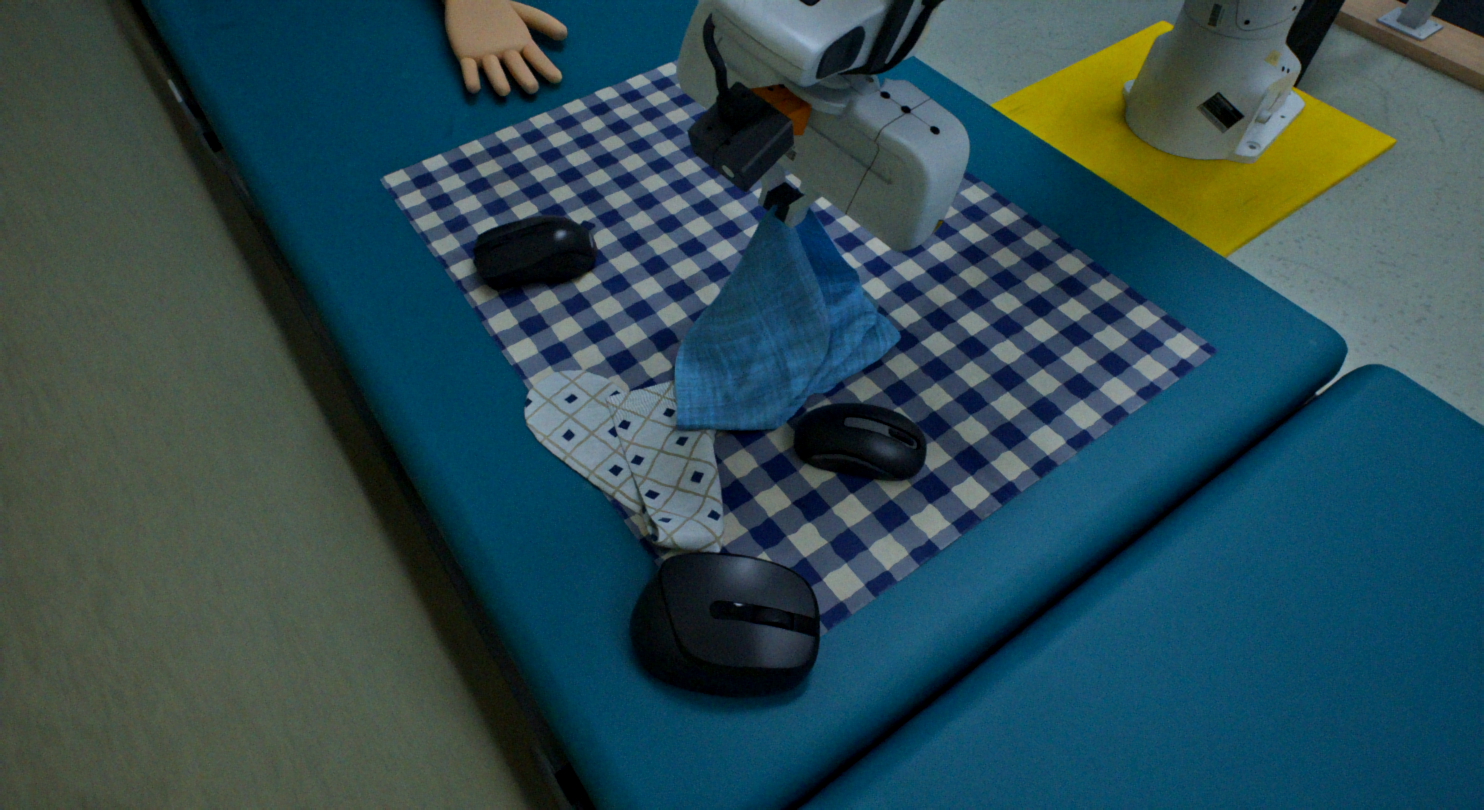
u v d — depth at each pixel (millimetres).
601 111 884
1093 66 1110
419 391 667
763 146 458
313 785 200
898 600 556
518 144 853
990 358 676
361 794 232
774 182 576
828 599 556
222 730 168
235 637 206
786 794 497
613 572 571
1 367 165
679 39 966
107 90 591
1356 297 1655
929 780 490
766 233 591
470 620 1148
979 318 702
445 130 870
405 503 1240
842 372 657
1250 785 485
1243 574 563
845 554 575
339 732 245
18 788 102
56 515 152
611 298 723
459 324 709
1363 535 578
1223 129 964
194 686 167
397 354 690
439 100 902
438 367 681
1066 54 2178
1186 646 534
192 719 158
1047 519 590
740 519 593
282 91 917
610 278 737
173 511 215
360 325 710
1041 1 2336
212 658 184
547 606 558
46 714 115
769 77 515
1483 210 1799
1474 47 2104
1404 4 2229
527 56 927
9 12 394
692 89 558
